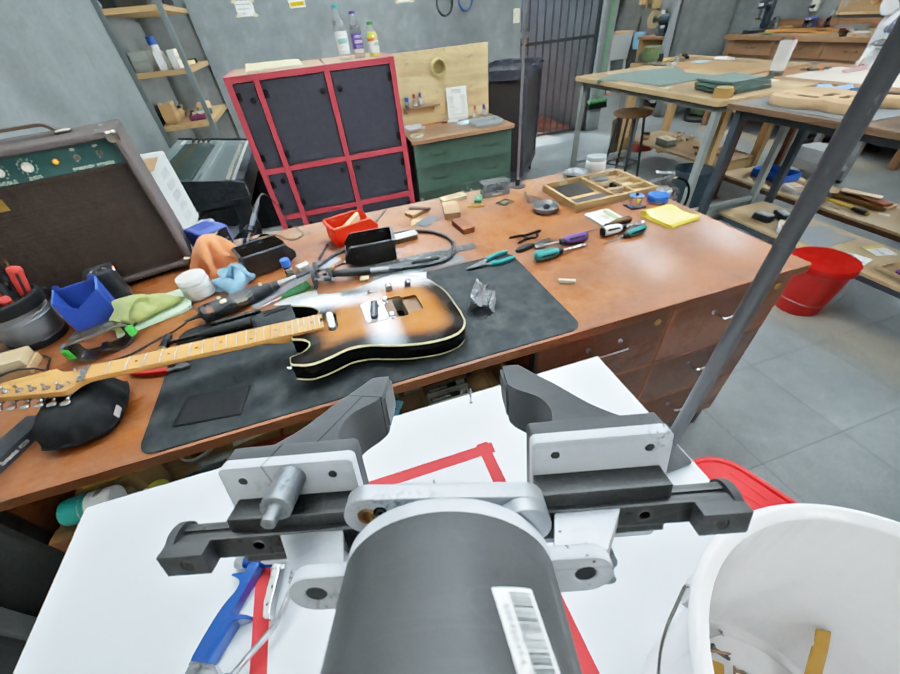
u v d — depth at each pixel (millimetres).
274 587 513
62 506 776
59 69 1905
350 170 2334
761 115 1988
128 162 1079
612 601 492
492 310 971
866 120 291
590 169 1666
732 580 386
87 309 1010
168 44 3318
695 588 277
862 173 3274
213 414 787
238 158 2598
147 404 833
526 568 80
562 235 1267
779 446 1444
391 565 78
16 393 730
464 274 1126
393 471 658
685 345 1110
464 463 658
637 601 490
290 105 2043
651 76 2871
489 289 1056
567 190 1523
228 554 118
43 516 803
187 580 553
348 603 78
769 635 437
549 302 988
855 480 1325
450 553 77
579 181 1594
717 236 1178
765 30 3917
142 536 608
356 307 937
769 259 381
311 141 2179
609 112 5699
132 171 1096
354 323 885
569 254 1169
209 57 3451
